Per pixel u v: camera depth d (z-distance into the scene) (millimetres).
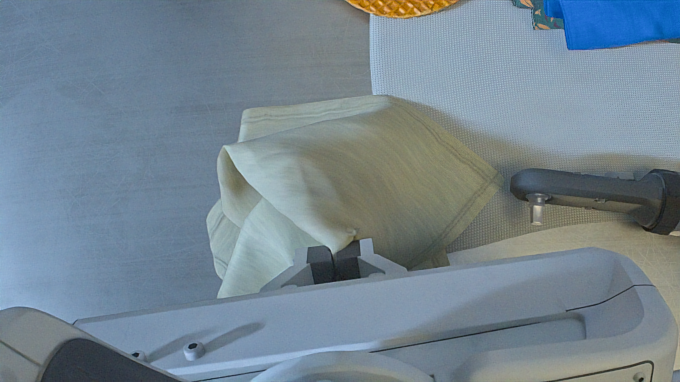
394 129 305
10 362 64
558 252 206
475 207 325
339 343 165
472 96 336
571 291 184
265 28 320
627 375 146
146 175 298
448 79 335
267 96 316
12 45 288
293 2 325
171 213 299
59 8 296
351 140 286
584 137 346
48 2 295
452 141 329
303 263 223
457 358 162
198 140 306
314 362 137
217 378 156
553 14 327
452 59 337
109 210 292
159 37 307
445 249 322
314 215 239
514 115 340
